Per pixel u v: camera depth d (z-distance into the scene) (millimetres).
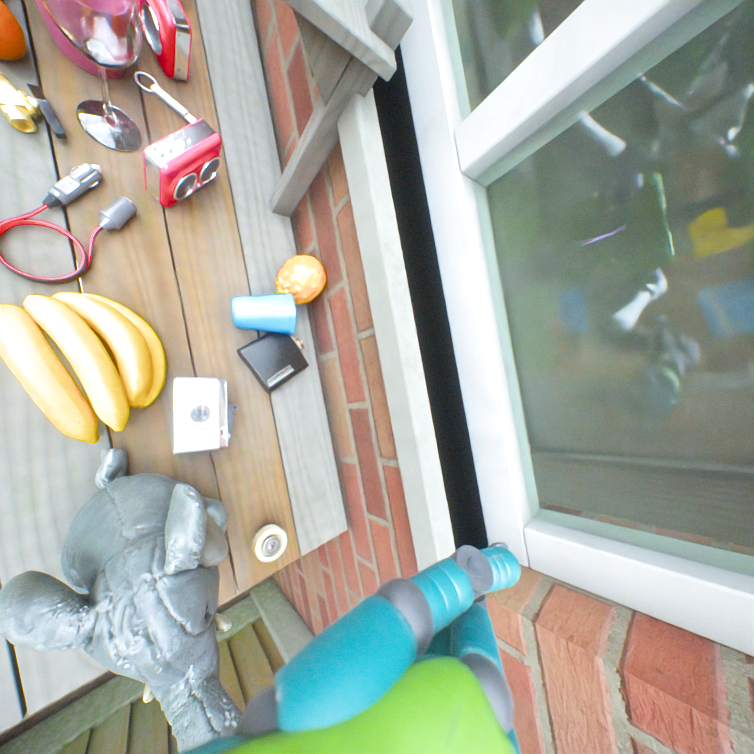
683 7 228
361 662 70
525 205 1543
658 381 1243
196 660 240
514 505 387
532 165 1489
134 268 402
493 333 390
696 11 233
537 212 1504
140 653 212
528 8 943
